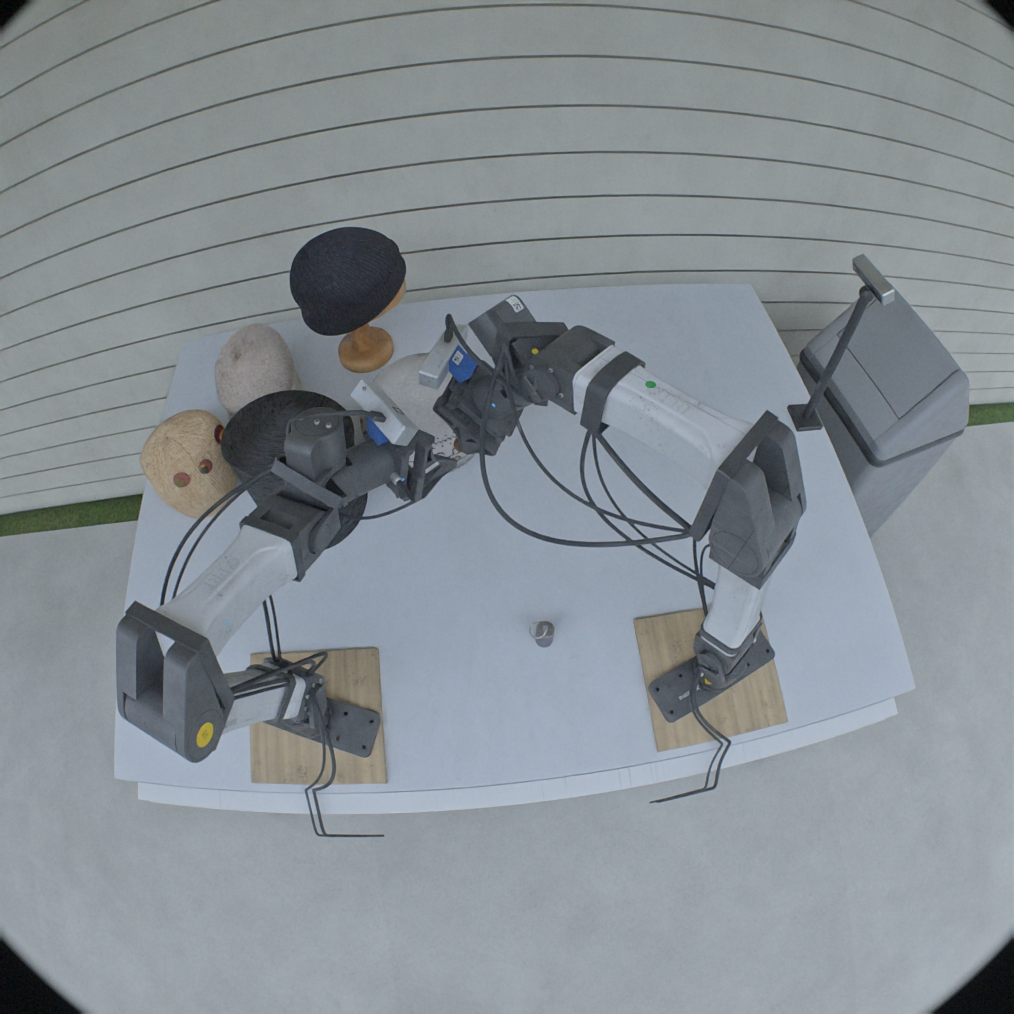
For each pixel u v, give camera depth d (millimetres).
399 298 1077
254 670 663
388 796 778
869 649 862
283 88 904
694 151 1130
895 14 769
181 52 775
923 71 882
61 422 1538
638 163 1155
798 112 1031
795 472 533
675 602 926
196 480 940
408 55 896
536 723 833
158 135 912
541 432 1101
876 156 1114
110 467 1767
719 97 1012
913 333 1127
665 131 1086
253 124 955
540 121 1054
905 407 1133
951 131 1013
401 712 843
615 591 939
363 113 988
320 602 936
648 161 1151
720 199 1243
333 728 811
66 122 805
